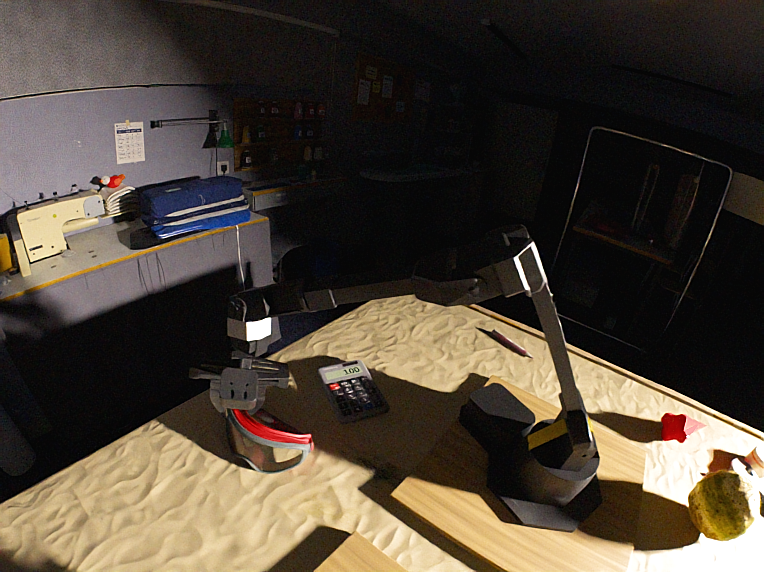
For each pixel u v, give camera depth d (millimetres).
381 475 501
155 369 1453
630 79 2711
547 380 731
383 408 615
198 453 491
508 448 533
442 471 500
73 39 963
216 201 1484
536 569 354
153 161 1593
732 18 907
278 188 2052
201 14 1353
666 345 2392
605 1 1323
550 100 5887
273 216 2448
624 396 687
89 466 420
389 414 619
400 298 1009
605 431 576
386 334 844
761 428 1498
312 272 2670
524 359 796
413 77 2998
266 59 1784
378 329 860
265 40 1716
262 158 2147
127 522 362
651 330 2599
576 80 3307
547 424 494
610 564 346
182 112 1599
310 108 2194
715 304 3352
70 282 1030
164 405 1509
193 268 1471
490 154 5355
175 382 1575
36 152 1090
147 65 1290
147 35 1212
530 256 312
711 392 1854
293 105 2145
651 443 558
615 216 2574
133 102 1364
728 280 4431
